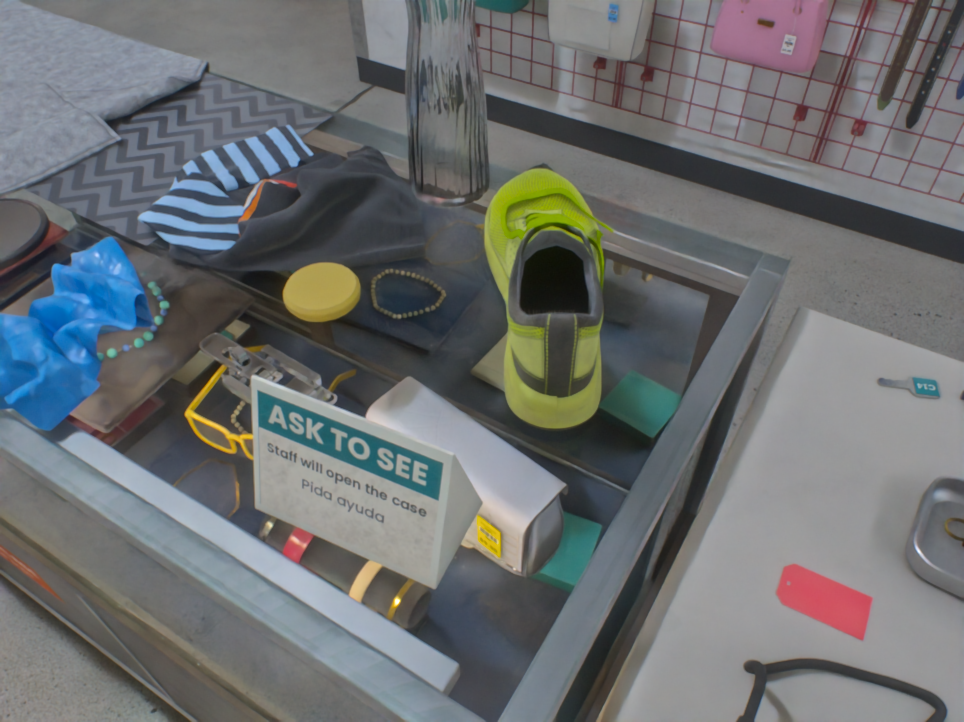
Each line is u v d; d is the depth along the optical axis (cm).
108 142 83.2
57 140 81.5
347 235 70.6
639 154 248.7
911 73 191.7
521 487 63.4
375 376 115.2
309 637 46.5
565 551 91.7
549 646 45.9
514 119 266.6
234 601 48.2
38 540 97.5
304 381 57.2
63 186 78.5
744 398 183.5
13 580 137.3
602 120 248.3
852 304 205.0
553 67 240.9
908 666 50.0
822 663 49.5
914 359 68.4
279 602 48.1
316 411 45.6
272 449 48.7
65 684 140.1
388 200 72.4
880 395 65.6
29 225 72.6
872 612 52.5
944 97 191.2
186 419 110.1
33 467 55.5
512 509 62.0
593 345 52.4
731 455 61.7
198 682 86.9
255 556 50.5
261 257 69.7
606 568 49.2
